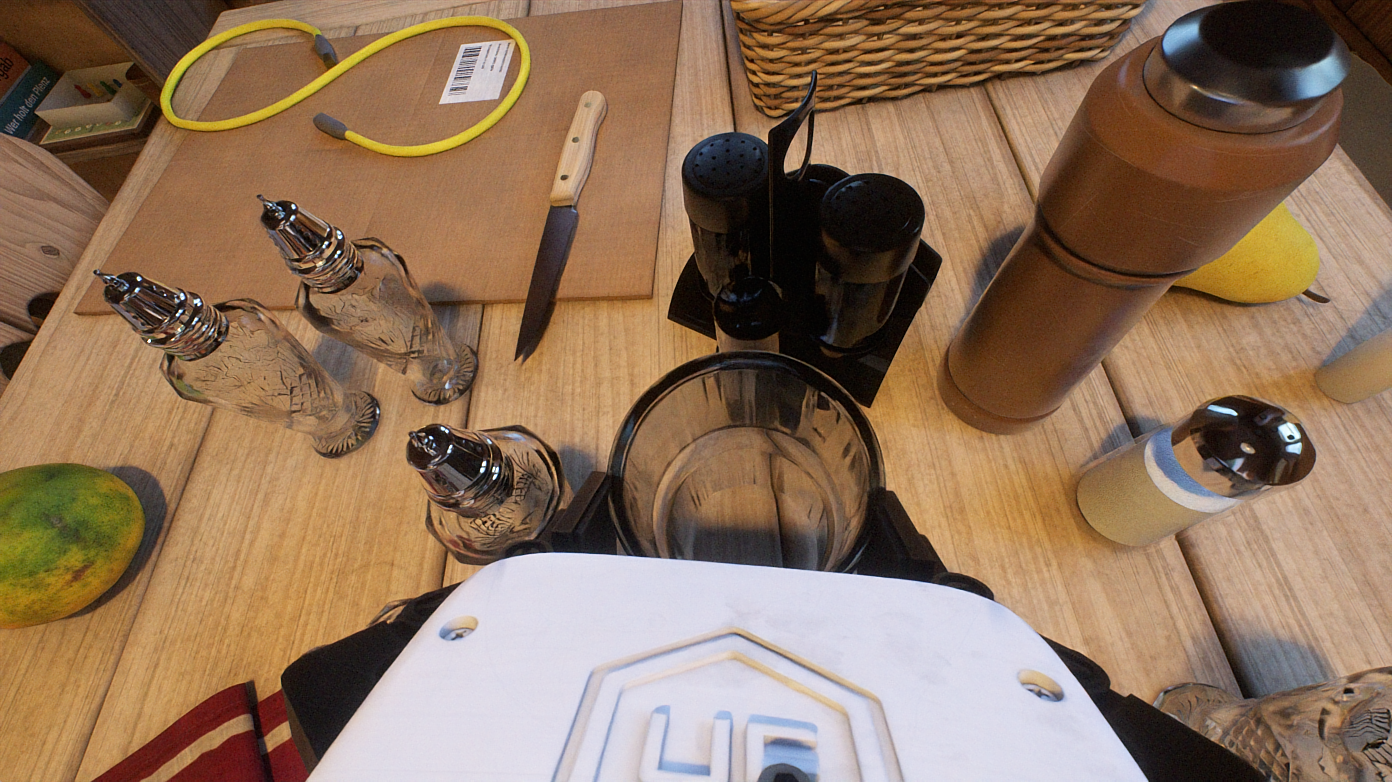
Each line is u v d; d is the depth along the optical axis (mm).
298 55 509
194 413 349
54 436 356
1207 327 283
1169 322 287
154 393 361
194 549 307
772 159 203
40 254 437
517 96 432
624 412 307
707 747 65
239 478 323
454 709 69
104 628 294
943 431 278
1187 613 230
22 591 259
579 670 75
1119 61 153
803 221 256
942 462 271
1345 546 233
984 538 254
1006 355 227
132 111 1086
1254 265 256
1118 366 280
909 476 271
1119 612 234
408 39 496
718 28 448
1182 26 137
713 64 429
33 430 361
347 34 522
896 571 130
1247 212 142
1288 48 127
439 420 322
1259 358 272
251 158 450
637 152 391
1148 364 279
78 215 465
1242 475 176
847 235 219
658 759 62
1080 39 377
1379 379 240
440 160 416
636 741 65
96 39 1143
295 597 287
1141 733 93
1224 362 274
